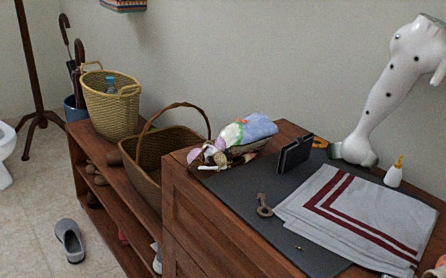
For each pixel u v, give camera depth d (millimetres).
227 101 1133
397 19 656
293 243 542
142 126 1578
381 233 563
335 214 597
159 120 1562
